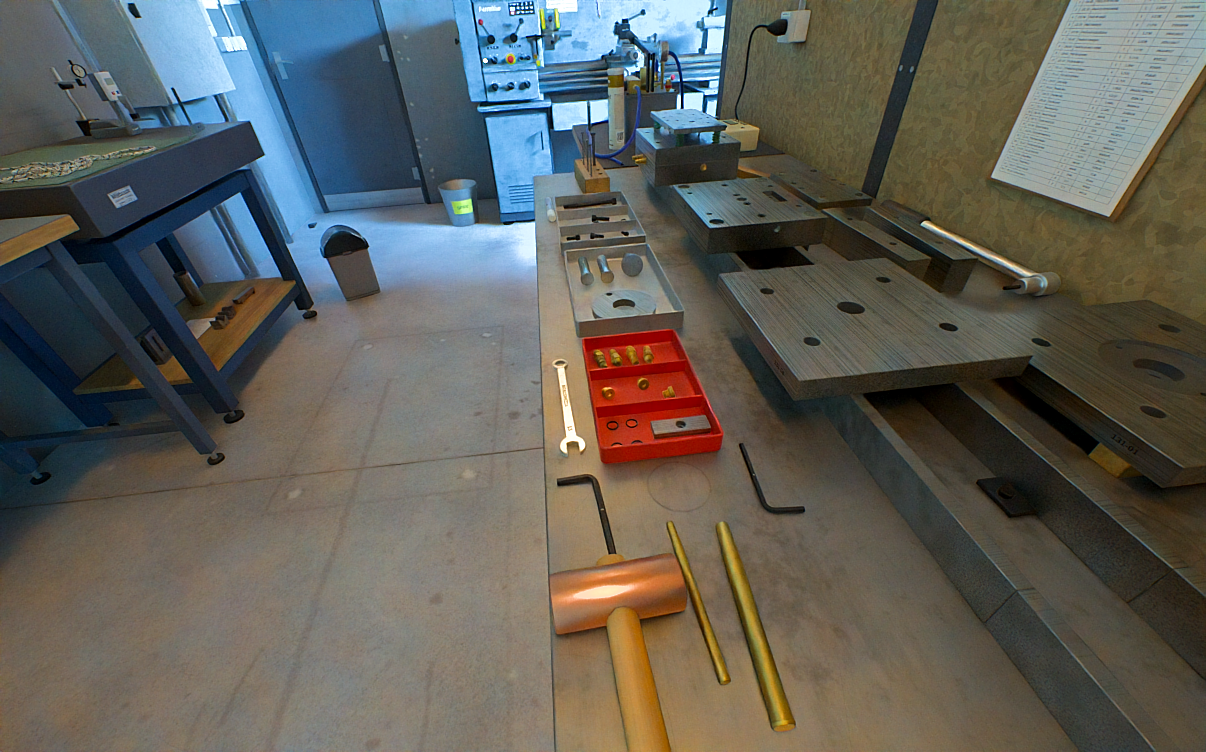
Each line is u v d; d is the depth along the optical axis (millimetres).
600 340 639
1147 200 617
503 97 2931
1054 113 708
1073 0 668
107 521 1455
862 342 503
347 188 3757
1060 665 290
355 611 1187
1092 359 504
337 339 2249
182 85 2251
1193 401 446
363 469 1571
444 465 1566
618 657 314
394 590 1226
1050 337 540
